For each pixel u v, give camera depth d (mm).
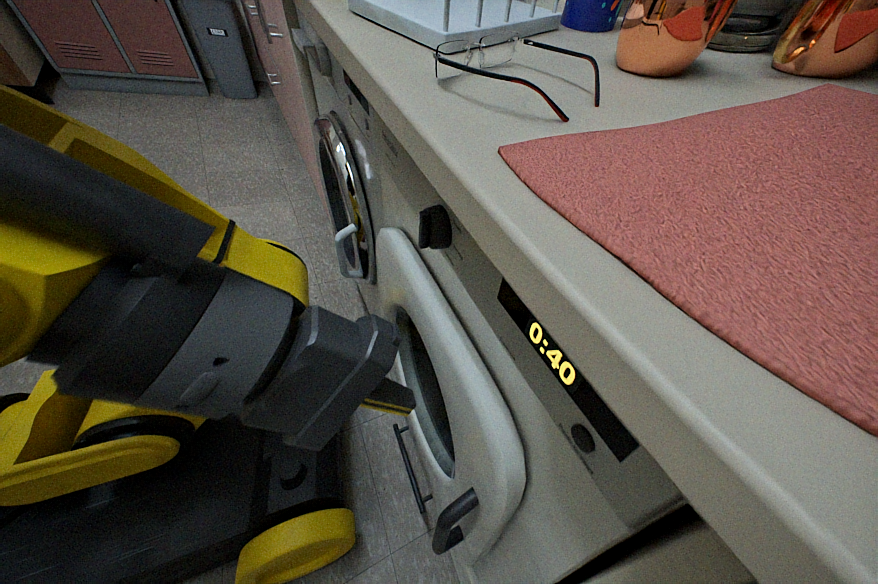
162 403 215
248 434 836
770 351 153
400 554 853
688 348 157
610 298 174
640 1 410
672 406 141
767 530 125
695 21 396
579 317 173
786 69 457
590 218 213
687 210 230
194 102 2351
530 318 300
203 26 2219
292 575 792
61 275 182
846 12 411
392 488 936
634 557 265
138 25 2150
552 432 329
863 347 159
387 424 1044
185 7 2161
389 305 677
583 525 324
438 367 472
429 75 383
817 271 195
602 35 568
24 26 2043
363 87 409
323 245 1572
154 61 2250
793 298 179
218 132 2143
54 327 189
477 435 395
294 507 722
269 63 1955
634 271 190
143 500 749
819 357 154
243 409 267
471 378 402
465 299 435
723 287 179
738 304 171
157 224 196
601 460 267
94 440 667
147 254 197
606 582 270
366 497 919
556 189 234
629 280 185
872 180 269
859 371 151
